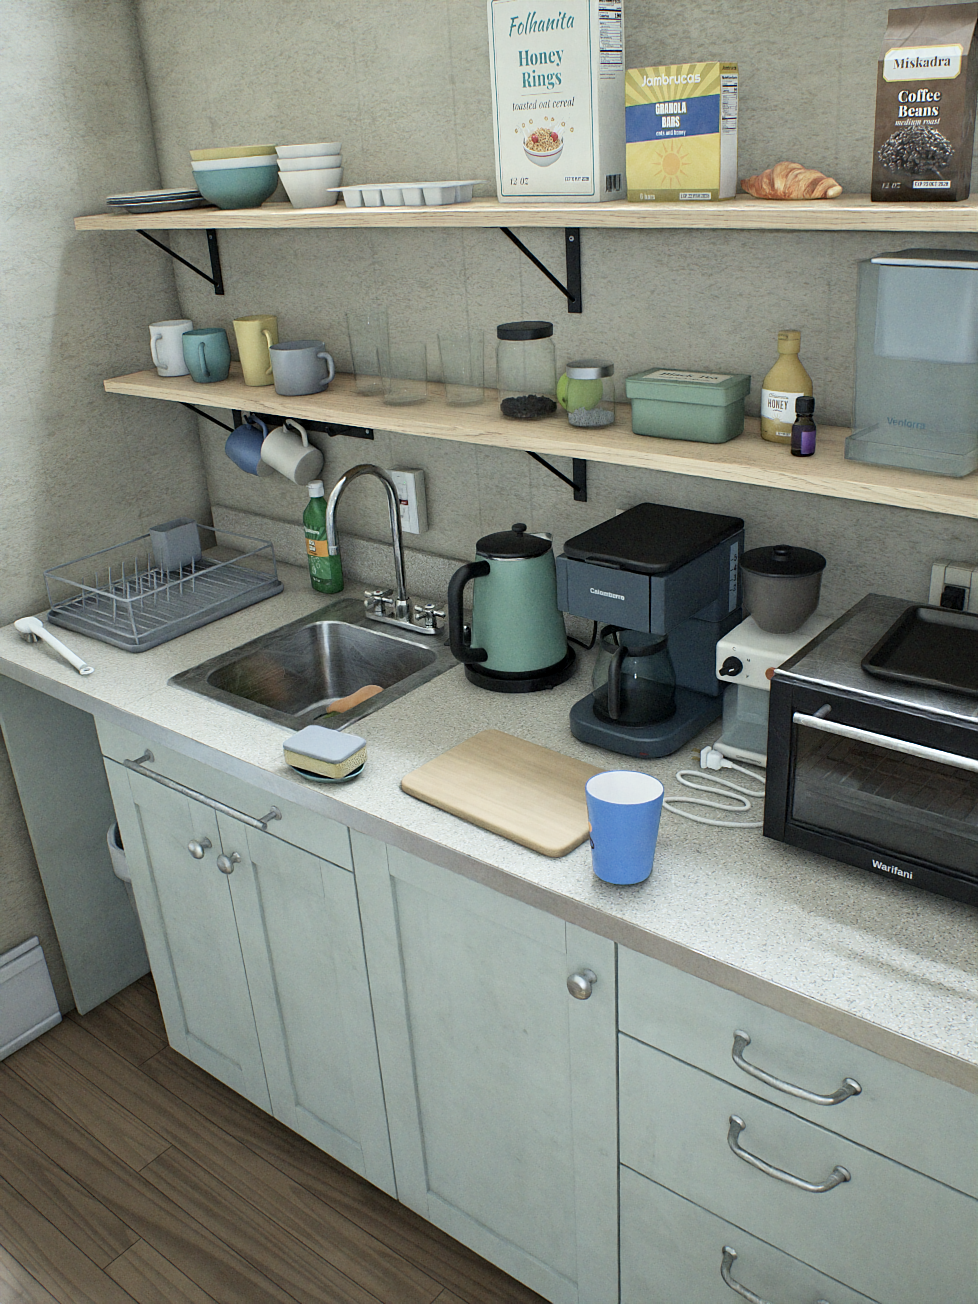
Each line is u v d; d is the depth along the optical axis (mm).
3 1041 2414
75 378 2229
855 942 1227
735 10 1457
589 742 1642
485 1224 1784
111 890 2523
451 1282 1888
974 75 1221
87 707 1922
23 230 2079
